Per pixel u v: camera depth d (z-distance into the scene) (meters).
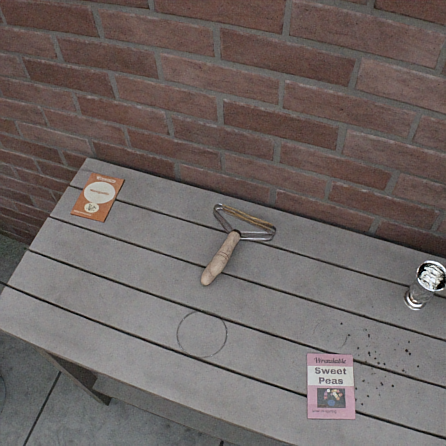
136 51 0.833
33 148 1.247
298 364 0.870
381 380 0.847
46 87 1.008
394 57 0.660
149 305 0.942
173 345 0.897
